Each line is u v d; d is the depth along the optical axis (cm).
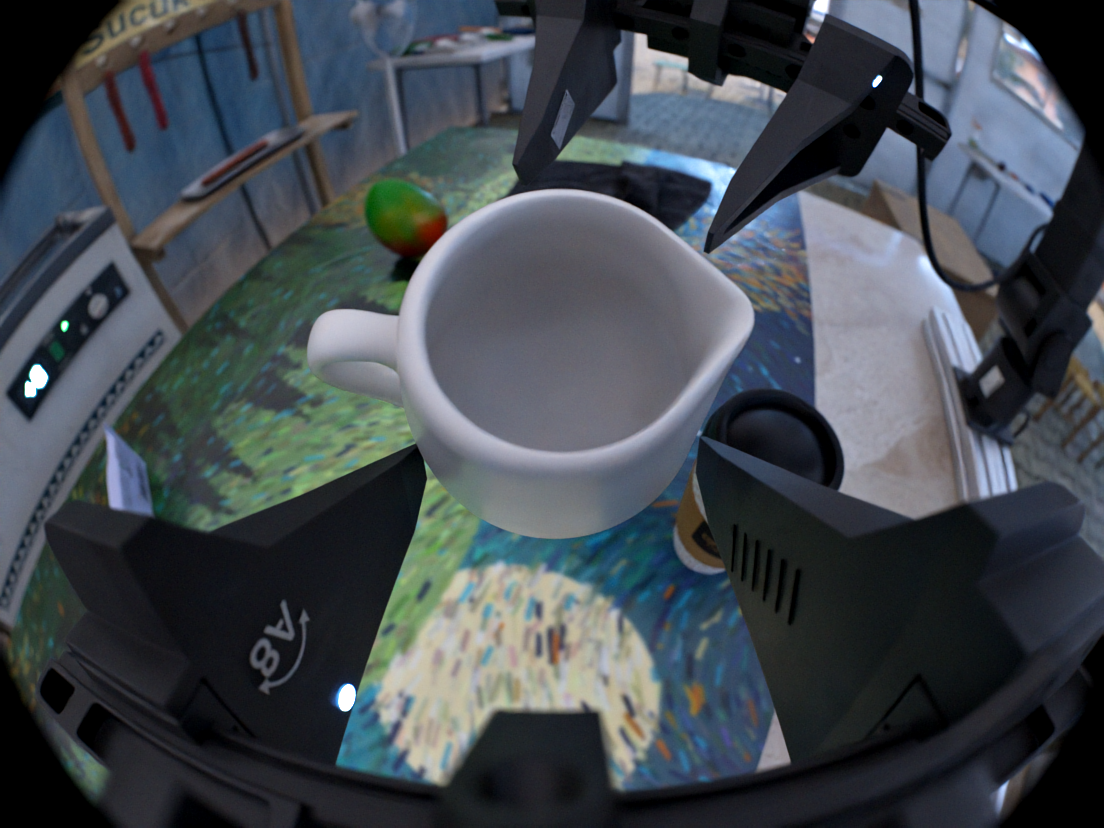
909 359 35.0
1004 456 24.8
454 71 223.8
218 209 128.2
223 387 32.5
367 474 8.5
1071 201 11.8
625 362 13.1
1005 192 166.9
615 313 12.9
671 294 9.2
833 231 48.9
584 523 9.0
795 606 6.3
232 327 37.2
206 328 37.4
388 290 39.2
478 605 23.1
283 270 42.5
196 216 77.8
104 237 41.7
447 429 6.7
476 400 13.0
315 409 31.0
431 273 7.3
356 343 7.8
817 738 5.1
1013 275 19.6
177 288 123.0
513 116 284.9
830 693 5.1
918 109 8.4
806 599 6.0
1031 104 104.7
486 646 21.8
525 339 13.5
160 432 29.5
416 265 41.4
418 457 10.6
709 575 24.0
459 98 241.6
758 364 33.8
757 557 7.6
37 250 46.6
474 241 8.0
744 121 308.9
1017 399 22.4
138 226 95.8
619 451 6.5
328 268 42.0
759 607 7.5
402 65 142.7
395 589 23.5
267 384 32.5
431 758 17.9
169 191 103.4
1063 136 99.8
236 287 41.3
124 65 44.5
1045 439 115.6
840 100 8.0
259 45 97.1
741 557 8.2
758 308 37.9
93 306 43.3
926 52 134.3
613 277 11.5
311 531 6.3
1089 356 158.7
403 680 20.4
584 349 13.4
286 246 45.7
